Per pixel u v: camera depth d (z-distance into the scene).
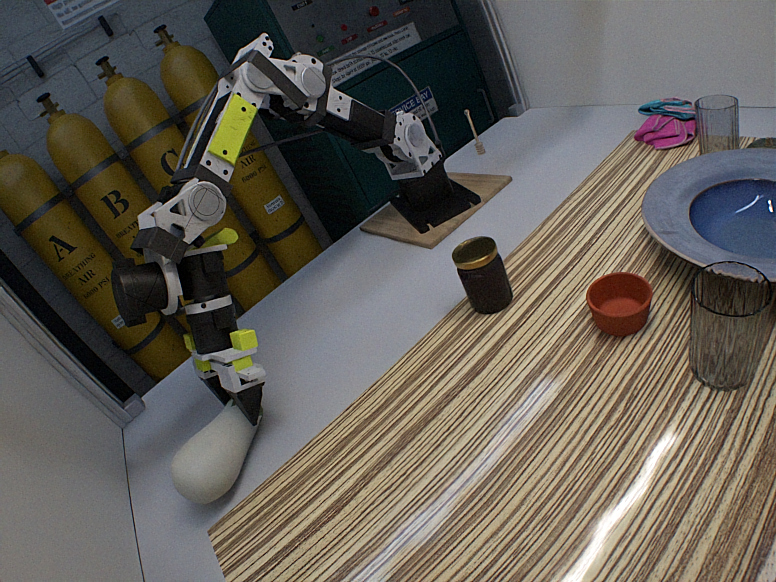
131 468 0.587
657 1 0.627
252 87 0.488
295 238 2.009
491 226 0.682
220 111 0.488
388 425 0.454
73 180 1.441
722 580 0.209
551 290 0.505
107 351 1.895
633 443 0.316
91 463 0.506
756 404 0.280
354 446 0.451
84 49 1.499
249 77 0.479
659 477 0.284
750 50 0.557
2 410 0.396
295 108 0.557
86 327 1.813
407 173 0.759
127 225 1.576
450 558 0.313
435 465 0.390
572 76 0.899
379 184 1.765
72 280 1.510
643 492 0.282
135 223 1.592
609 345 0.404
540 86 0.991
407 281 0.662
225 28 1.597
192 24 1.722
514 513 0.320
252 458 0.501
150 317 1.751
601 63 0.817
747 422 0.274
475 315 0.532
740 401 0.290
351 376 0.545
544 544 0.289
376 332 0.595
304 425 0.510
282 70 0.514
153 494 0.520
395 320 0.598
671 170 0.481
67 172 1.420
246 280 1.928
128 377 1.982
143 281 0.428
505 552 0.298
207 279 0.481
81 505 0.414
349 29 1.501
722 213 0.442
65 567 0.316
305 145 1.796
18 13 1.314
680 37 0.640
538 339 0.455
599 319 0.405
